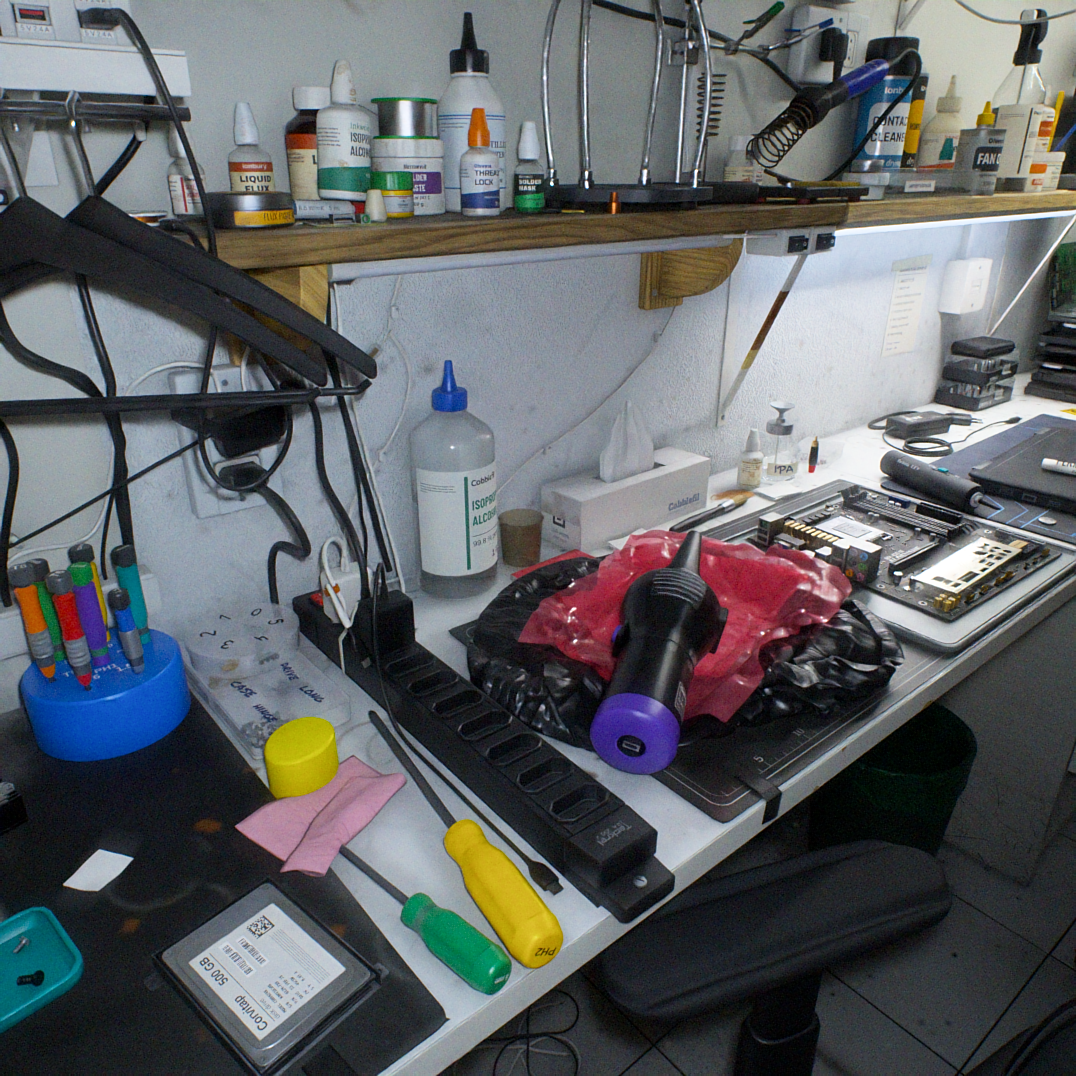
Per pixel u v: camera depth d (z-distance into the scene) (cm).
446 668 68.2
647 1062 118.7
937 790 132.4
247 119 62.6
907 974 131.7
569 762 57.1
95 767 61.5
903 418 136.5
